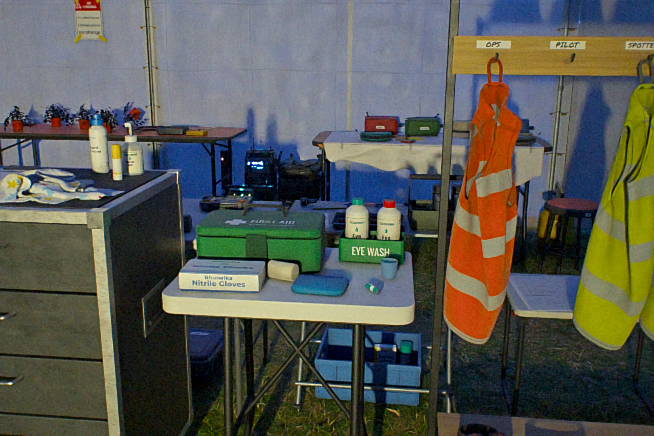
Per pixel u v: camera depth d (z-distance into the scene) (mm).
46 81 5012
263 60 4794
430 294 3612
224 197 2585
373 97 4774
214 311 1572
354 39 4684
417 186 4904
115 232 1517
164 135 4412
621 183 1752
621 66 1705
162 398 1875
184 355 2064
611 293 1824
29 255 1488
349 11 4640
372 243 1814
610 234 1776
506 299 2542
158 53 4863
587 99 4618
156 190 1766
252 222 1779
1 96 5081
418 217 2247
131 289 1623
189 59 4847
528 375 2711
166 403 1911
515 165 4044
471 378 2682
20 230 1475
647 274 1720
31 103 5070
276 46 4758
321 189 4325
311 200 2610
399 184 4916
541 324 3224
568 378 2664
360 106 4800
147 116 4994
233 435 1801
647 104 1685
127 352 1612
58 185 1620
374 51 4692
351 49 4702
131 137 1844
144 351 1724
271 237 1728
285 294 1594
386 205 1817
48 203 1514
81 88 4994
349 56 4716
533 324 3223
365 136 4199
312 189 4348
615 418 2396
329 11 4657
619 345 1852
